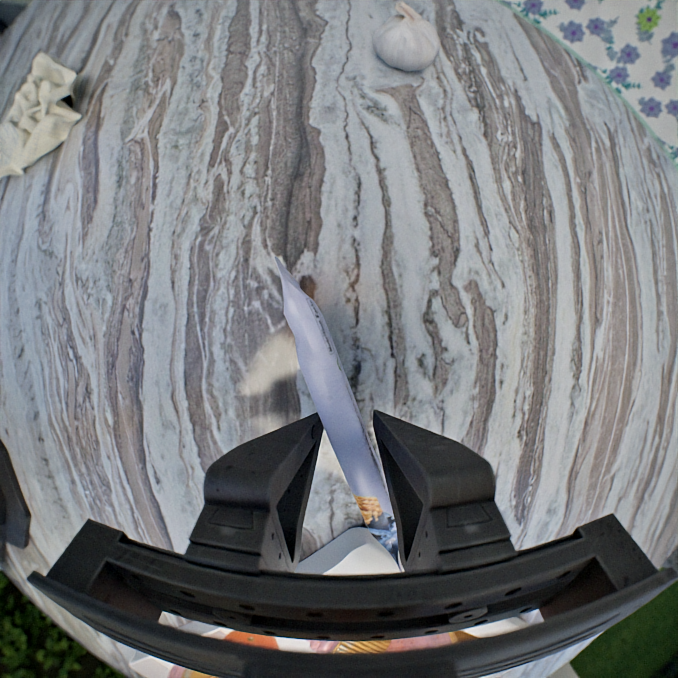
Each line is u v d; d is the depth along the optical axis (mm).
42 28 146
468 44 154
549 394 166
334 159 160
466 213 162
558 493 170
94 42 151
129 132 158
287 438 96
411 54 130
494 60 155
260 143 160
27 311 165
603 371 166
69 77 129
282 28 154
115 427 168
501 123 158
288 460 80
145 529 172
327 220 162
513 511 170
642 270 162
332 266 163
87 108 156
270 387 166
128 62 154
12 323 165
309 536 171
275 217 162
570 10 114
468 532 54
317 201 162
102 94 156
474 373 166
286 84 157
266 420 167
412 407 167
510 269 163
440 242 163
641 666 1042
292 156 160
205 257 163
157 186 161
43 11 144
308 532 171
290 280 121
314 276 164
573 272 163
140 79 156
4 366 167
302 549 171
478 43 154
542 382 166
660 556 177
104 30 150
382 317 165
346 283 164
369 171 161
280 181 161
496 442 168
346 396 113
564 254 162
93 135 158
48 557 177
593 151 158
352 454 114
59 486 172
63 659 495
